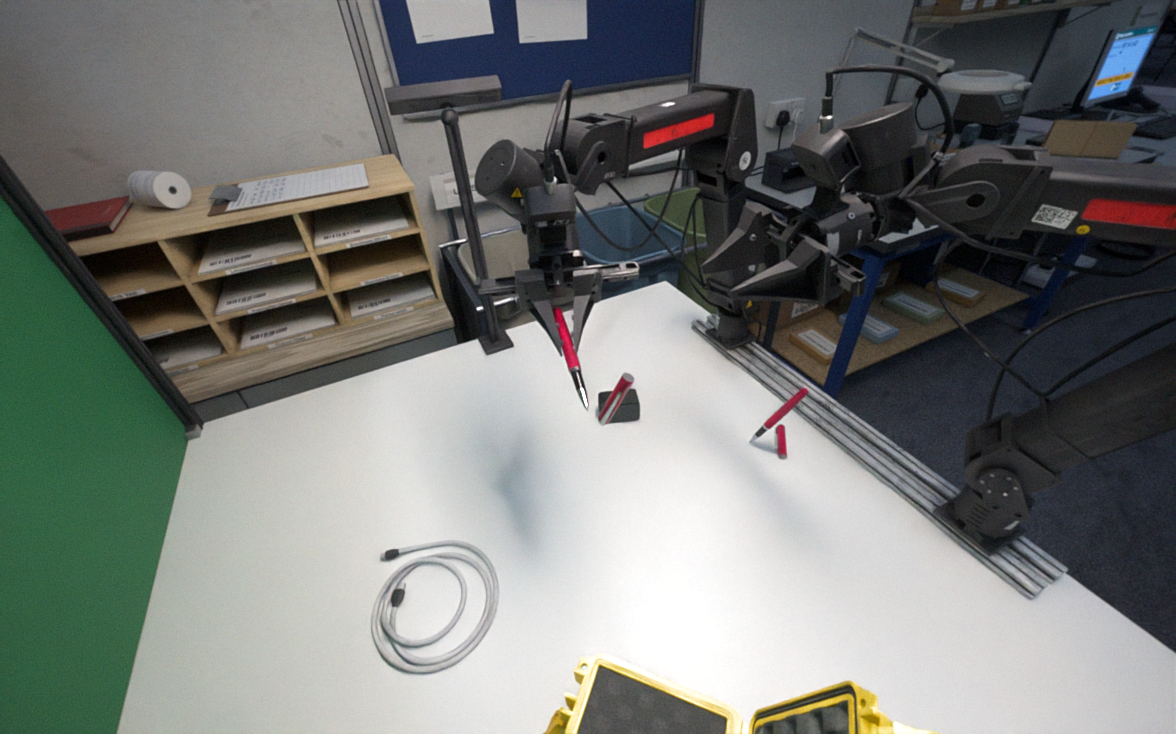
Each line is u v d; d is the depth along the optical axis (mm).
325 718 498
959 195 409
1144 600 1303
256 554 654
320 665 539
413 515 688
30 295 586
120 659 535
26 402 527
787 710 381
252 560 647
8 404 504
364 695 513
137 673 543
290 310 1269
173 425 806
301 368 1115
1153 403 421
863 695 314
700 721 424
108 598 547
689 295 1611
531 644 543
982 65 2221
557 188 431
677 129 580
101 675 503
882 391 2001
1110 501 1542
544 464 748
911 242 1370
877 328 1992
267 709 508
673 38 1527
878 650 517
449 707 499
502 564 621
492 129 1457
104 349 693
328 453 793
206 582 626
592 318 1069
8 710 403
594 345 988
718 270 499
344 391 918
